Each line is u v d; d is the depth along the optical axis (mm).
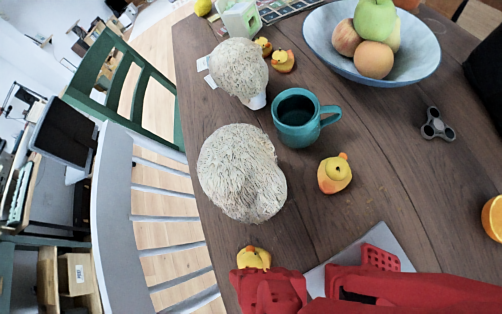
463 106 194
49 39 1676
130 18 3918
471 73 183
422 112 229
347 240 212
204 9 604
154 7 3893
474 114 180
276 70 373
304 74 351
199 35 578
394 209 201
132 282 202
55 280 737
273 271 151
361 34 235
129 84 2224
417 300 54
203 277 917
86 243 1125
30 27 1434
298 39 400
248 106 344
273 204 178
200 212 310
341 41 282
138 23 3707
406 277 69
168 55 2119
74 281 886
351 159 255
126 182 306
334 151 270
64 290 942
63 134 875
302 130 242
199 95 434
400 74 244
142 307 186
